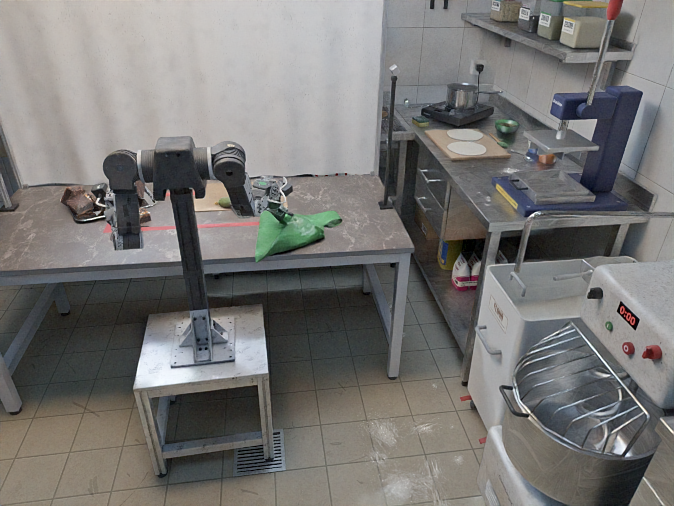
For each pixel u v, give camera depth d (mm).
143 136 2451
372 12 2299
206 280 3118
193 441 1961
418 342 2674
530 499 1548
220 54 2297
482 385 2086
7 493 1929
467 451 2113
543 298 2088
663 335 1229
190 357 1853
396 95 3244
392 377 2435
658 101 1947
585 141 1958
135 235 1584
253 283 3099
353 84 2451
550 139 1971
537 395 1754
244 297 2979
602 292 1432
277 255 1993
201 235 2112
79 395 2333
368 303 2950
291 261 2027
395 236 2133
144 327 2739
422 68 3182
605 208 1990
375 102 2508
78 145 2411
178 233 1662
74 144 2408
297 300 2963
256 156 2584
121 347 2605
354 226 2201
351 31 2333
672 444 1096
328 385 2408
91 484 1962
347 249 2038
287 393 2361
